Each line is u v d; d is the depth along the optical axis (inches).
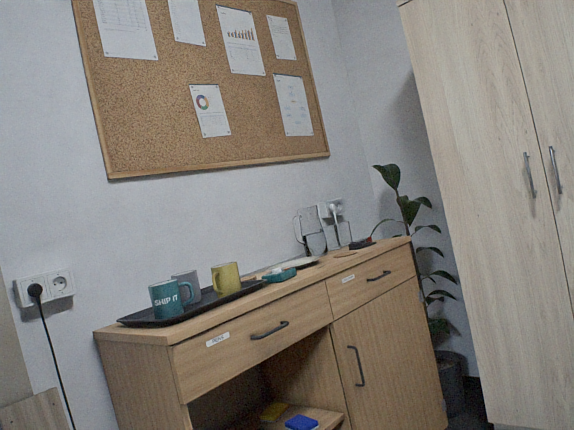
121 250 56.89
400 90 93.28
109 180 57.23
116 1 61.33
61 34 55.55
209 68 71.58
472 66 66.88
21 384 45.14
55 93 53.98
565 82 58.91
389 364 65.61
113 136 58.07
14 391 44.53
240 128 74.30
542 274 64.56
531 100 62.16
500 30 63.40
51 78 53.88
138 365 46.12
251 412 65.66
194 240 64.91
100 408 51.81
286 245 78.35
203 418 60.39
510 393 70.08
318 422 58.09
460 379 83.04
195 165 66.29
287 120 83.05
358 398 59.32
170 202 63.08
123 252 57.03
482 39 65.28
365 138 100.50
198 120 68.24
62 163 53.34
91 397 51.31
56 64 54.57
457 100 69.17
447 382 81.39
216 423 61.70
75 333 51.29
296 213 81.54
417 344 72.03
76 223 53.42
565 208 61.28
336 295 59.49
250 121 76.22
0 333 44.90
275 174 79.23
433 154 73.04
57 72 54.52
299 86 87.15
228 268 52.75
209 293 59.81
